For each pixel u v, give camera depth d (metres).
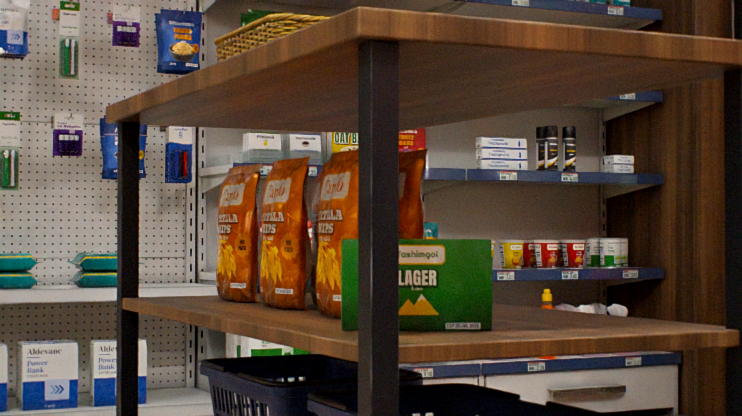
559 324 1.719
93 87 3.938
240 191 2.263
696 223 4.321
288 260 2.029
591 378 4.215
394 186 1.394
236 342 3.853
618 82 1.775
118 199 2.432
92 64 3.939
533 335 1.534
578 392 4.150
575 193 4.729
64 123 3.726
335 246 1.833
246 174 2.288
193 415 3.627
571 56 1.514
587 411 1.730
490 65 1.596
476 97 1.973
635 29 4.602
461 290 1.605
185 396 3.818
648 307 4.556
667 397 4.353
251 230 2.236
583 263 4.738
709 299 4.338
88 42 3.934
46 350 3.528
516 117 4.621
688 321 4.353
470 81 1.765
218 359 2.440
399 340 1.462
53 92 3.884
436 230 4.126
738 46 1.601
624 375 4.274
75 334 3.897
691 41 1.567
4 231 3.810
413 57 1.524
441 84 1.801
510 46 1.451
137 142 2.427
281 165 2.136
